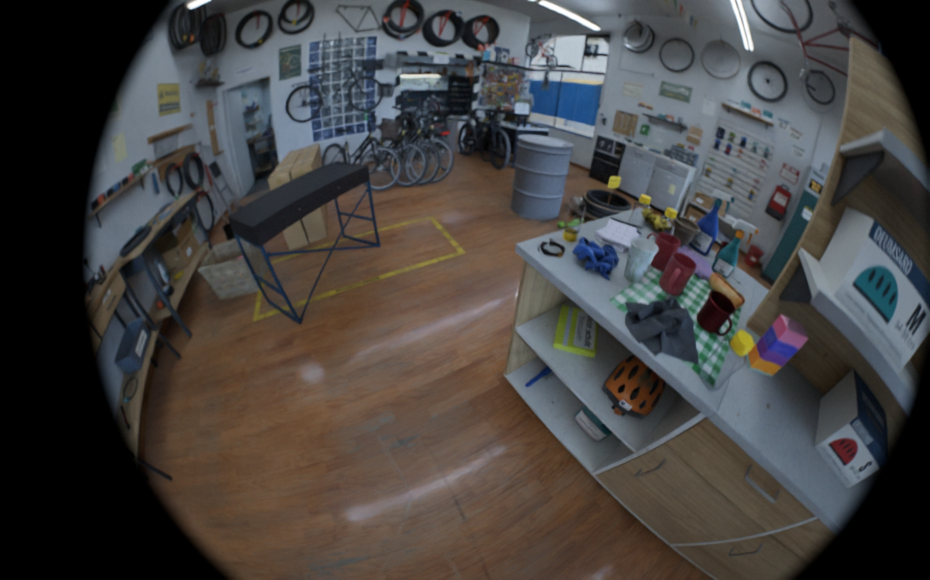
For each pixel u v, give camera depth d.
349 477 0.703
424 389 1.171
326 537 0.421
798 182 1.916
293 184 1.355
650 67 3.202
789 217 2.032
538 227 2.737
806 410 0.268
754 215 2.671
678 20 2.352
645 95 3.522
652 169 3.541
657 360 0.446
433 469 0.841
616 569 0.450
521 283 0.844
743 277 0.753
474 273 1.995
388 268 1.917
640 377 0.674
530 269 0.817
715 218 0.773
